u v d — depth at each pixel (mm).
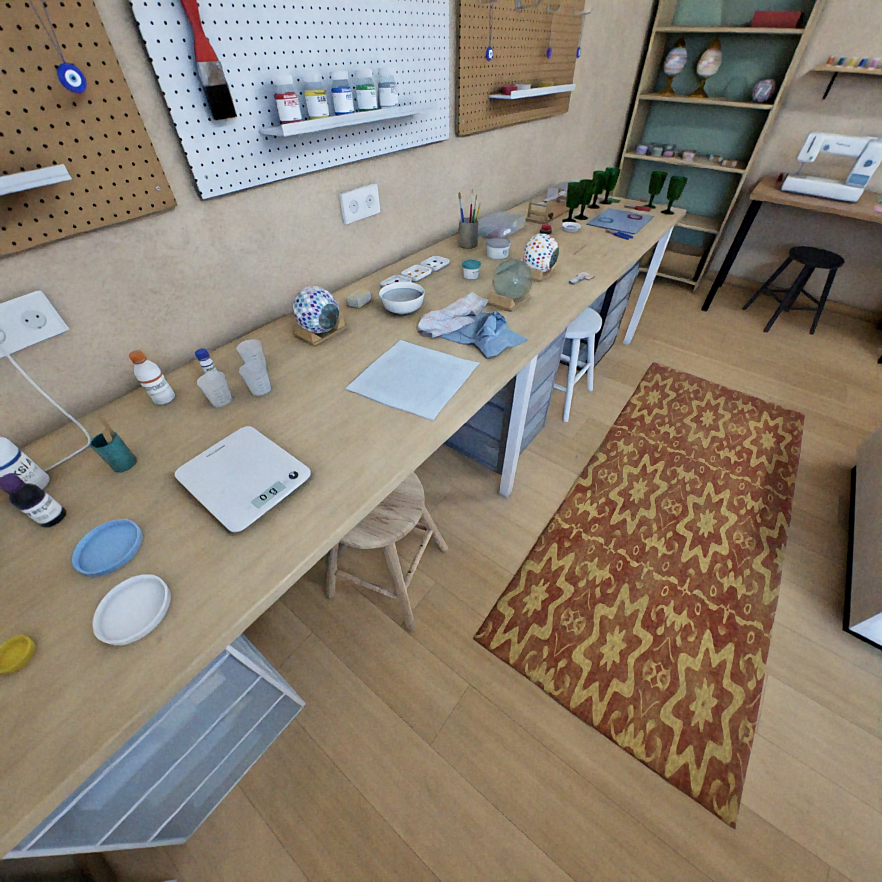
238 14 778
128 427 850
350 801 979
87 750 453
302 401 903
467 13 1214
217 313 1044
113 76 679
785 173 2473
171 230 878
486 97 1448
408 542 1498
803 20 2046
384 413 871
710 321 2631
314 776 1015
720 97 2417
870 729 1055
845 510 1567
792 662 1183
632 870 883
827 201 2105
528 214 1770
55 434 837
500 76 1456
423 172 1399
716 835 919
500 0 1292
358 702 1134
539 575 1392
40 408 826
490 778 1009
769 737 1053
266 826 945
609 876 877
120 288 850
